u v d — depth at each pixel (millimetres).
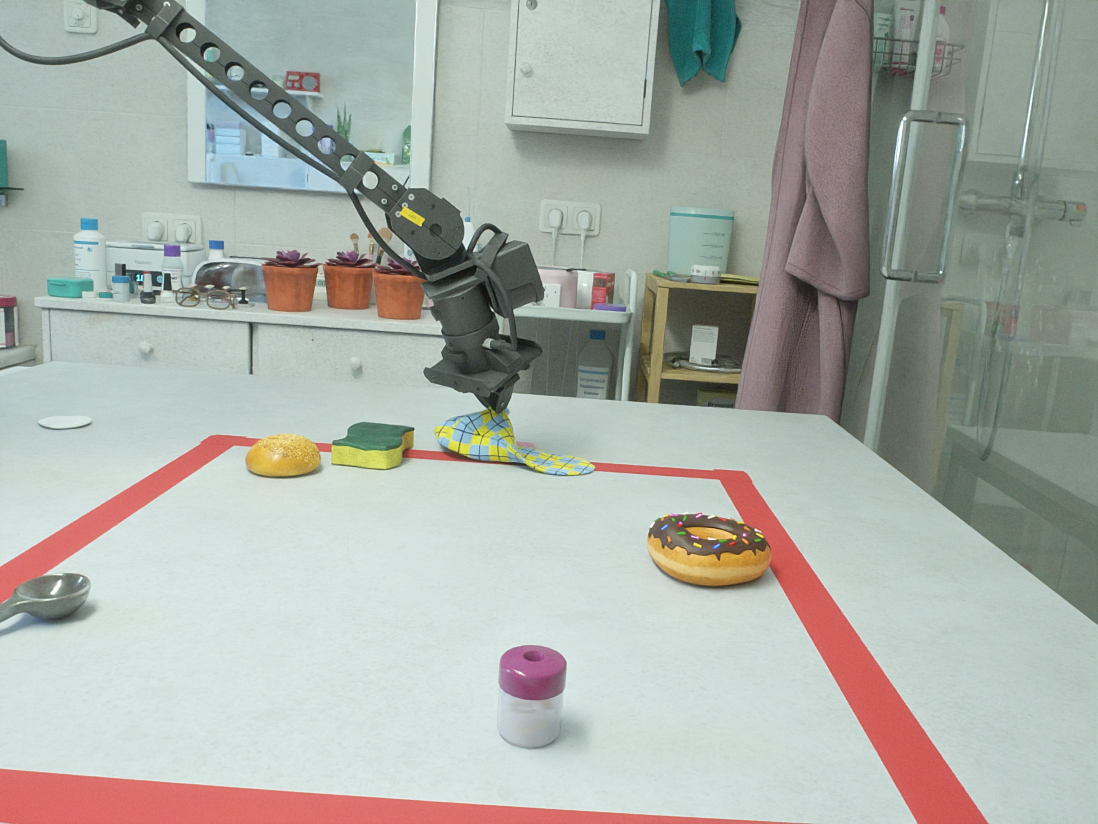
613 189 2222
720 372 2020
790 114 1615
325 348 1883
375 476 945
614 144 2200
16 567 655
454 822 418
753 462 1118
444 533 794
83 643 554
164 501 820
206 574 670
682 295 2277
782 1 2141
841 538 858
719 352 2308
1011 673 606
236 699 507
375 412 1235
